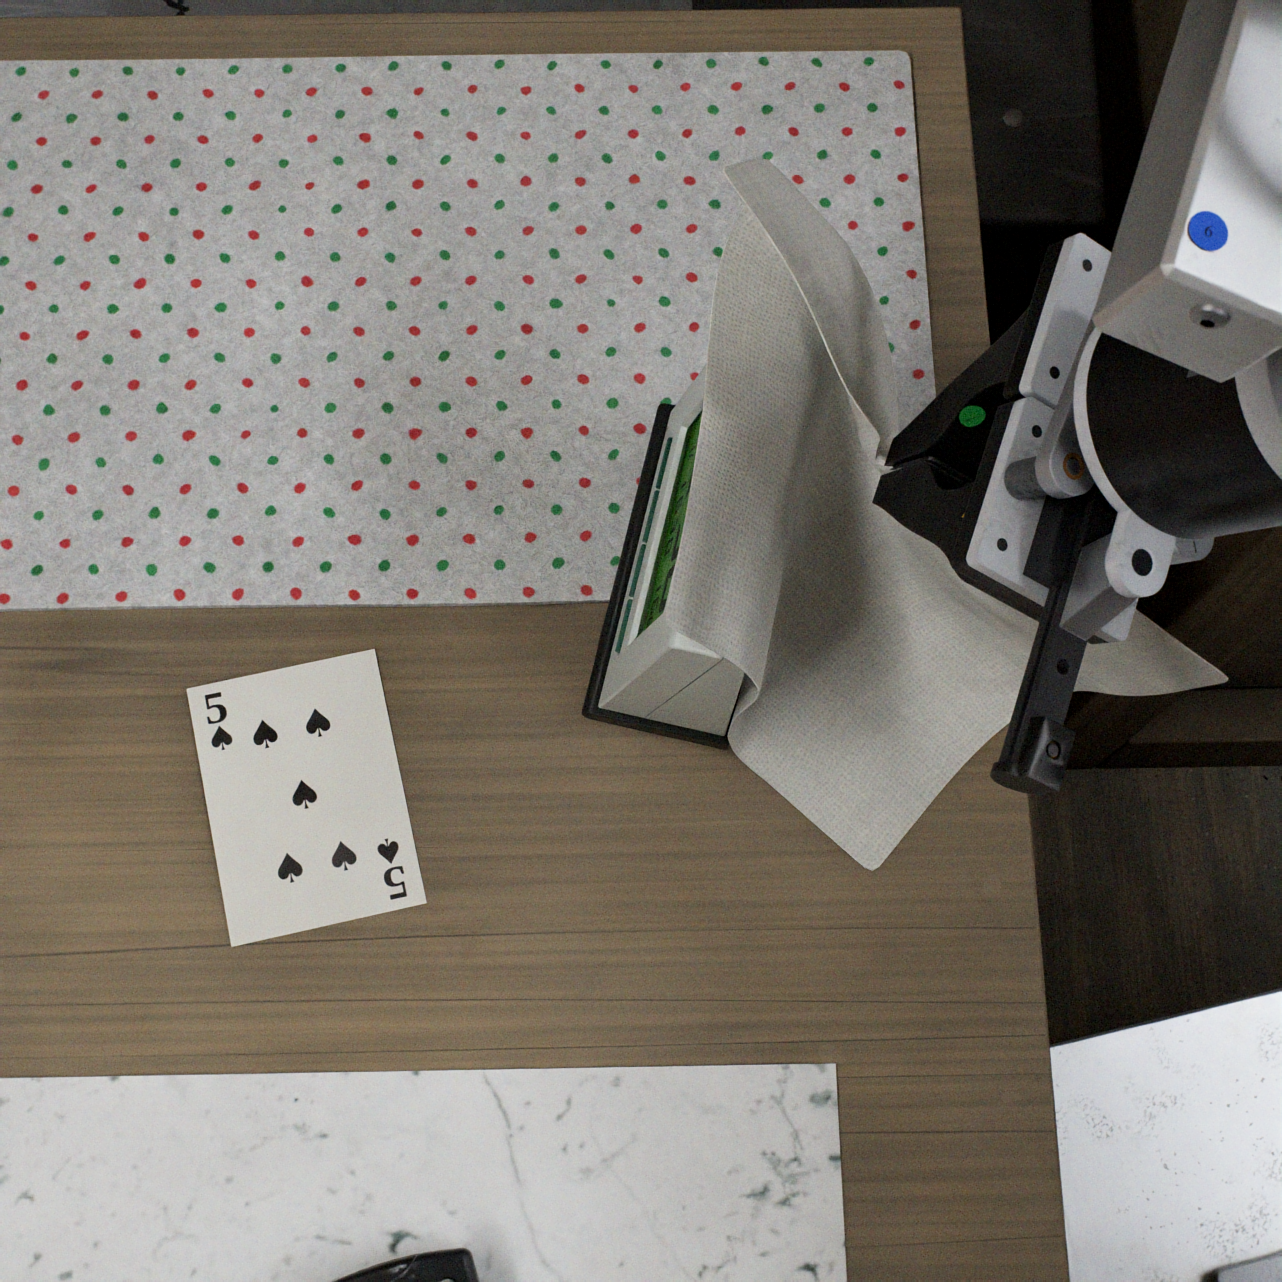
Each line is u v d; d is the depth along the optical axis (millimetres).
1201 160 276
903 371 657
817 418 560
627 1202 576
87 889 604
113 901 603
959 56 698
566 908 604
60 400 651
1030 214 1013
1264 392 351
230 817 610
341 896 603
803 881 607
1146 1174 847
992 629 602
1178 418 371
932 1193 579
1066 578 410
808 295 489
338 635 630
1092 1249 837
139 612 632
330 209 674
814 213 522
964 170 684
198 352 657
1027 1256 573
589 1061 590
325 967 598
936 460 477
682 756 619
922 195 681
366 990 596
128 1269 569
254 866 606
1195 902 1355
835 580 616
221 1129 581
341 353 657
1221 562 923
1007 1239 575
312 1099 584
